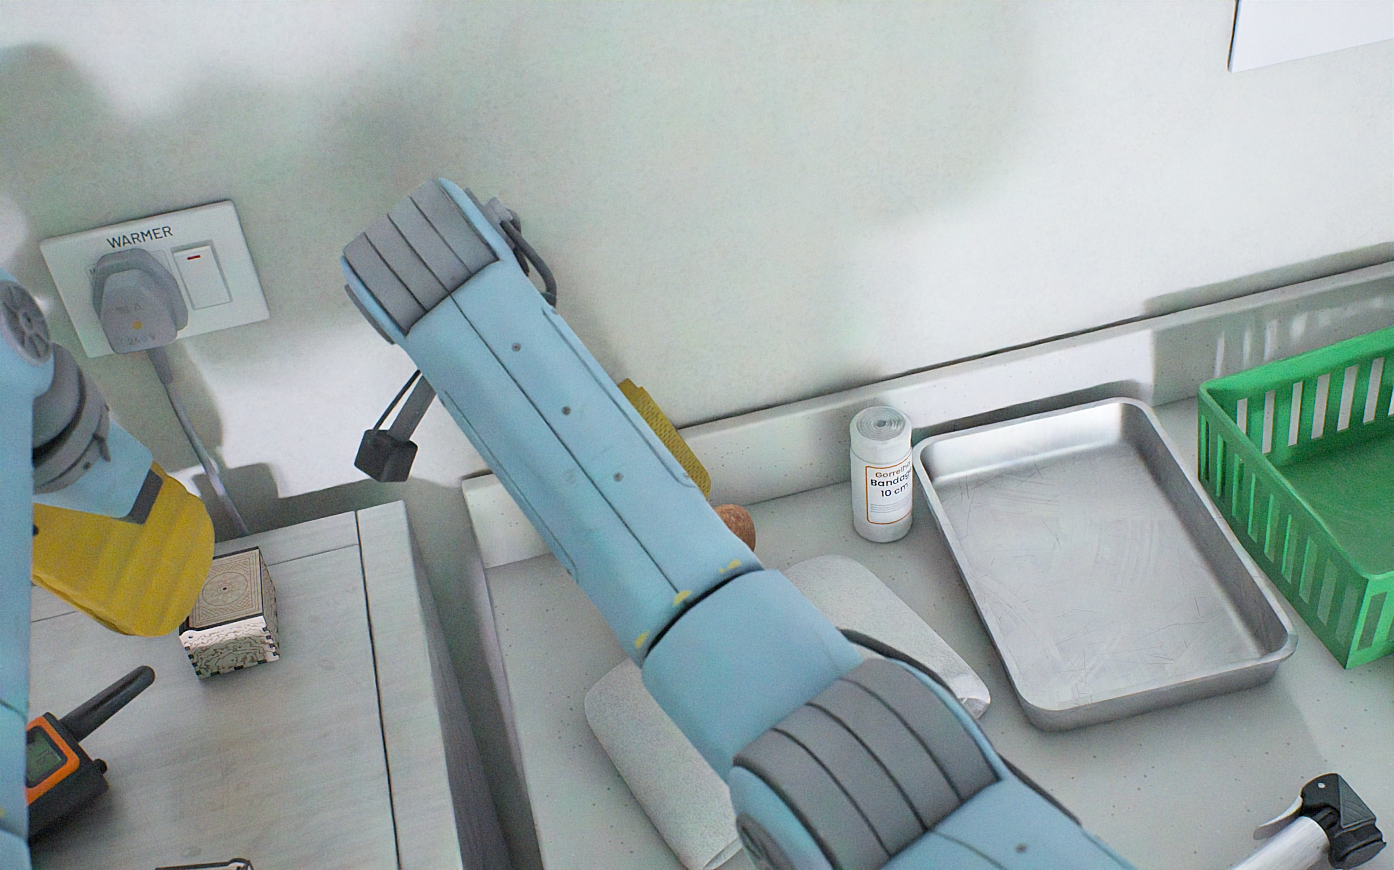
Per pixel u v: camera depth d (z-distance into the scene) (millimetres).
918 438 1240
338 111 975
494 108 999
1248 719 1051
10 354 711
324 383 1098
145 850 932
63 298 996
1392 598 1025
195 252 991
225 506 1109
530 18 967
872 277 1156
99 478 805
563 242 1074
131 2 903
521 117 1008
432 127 997
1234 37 1095
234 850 927
